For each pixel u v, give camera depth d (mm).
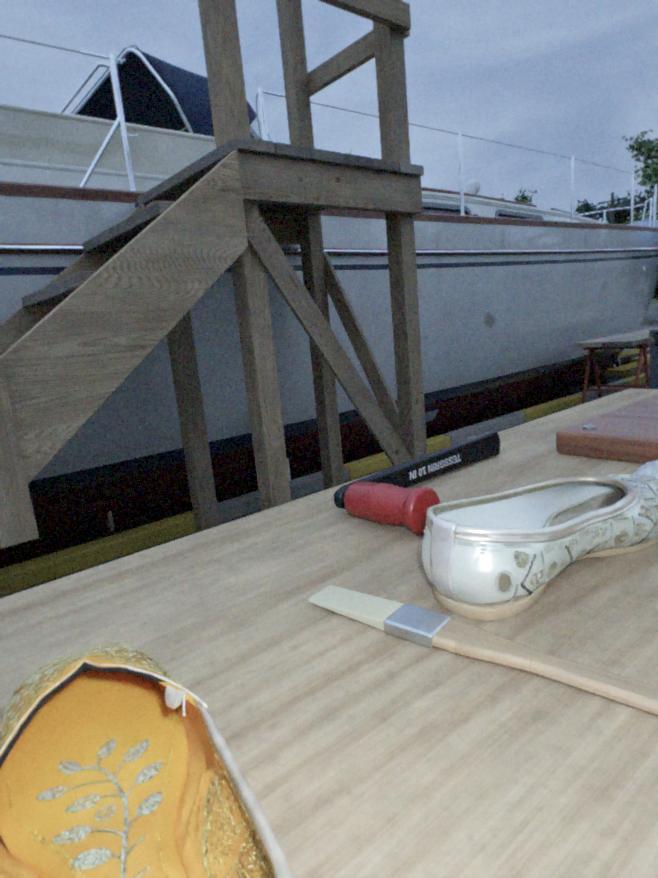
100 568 475
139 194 2432
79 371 1500
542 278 4621
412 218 2353
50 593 436
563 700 265
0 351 2052
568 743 239
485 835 201
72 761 244
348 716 268
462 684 283
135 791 224
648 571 381
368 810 216
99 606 406
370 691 284
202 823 200
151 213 1680
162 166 3330
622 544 398
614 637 311
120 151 3168
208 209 1692
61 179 2845
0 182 2119
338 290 2810
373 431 2304
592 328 5542
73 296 1472
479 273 4037
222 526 551
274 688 294
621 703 260
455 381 4216
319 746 251
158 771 234
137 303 1582
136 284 1575
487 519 423
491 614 337
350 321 2789
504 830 202
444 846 198
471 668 295
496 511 430
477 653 298
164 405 2682
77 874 190
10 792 231
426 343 3807
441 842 200
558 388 5875
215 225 1712
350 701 278
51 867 195
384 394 2710
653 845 192
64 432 1491
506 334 4436
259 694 290
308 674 303
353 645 326
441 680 288
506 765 231
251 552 479
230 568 450
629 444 630
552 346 5054
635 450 626
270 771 239
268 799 225
